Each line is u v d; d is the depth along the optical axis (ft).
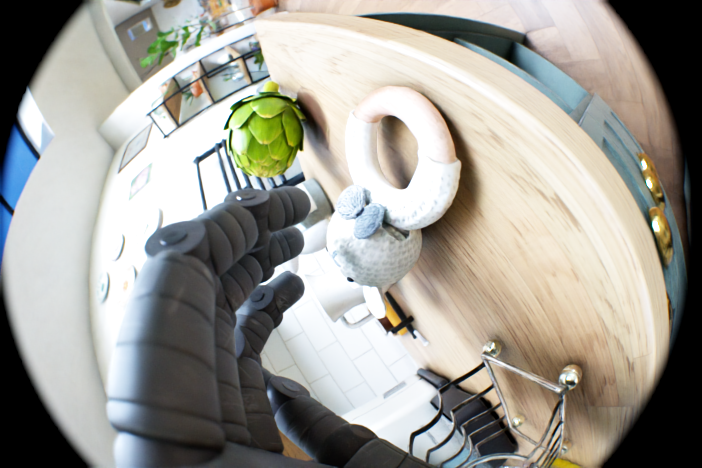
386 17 0.776
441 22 0.891
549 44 0.961
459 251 0.375
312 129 0.771
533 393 0.272
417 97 0.228
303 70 0.519
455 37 0.975
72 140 2.229
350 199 0.381
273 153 0.664
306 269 2.275
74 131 2.265
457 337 0.577
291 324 2.028
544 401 0.232
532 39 1.116
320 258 2.317
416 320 0.930
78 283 2.050
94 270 2.551
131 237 2.780
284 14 0.530
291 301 0.356
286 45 0.497
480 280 0.351
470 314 0.441
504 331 0.332
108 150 4.376
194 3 12.279
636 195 0.256
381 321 1.337
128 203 3.211
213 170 3.171
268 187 2.856
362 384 1.718
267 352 1.906
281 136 0.660
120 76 4.992
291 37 0.438
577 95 0.883
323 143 0.759
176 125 3.960
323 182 1.127
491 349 0.349
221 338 0.177
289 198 0.272
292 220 0.281
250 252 0.285
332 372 1.792
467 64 0.185
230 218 0.200
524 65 1.236
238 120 0.602
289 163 0.750
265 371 0.301
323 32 0.321
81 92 2.154
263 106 0.607
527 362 0.280
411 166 0.376
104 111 3.994
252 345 0.267
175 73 4.639
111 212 3.231
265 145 0.643
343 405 1.630
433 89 0.225
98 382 1.342
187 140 3.793
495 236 0.268
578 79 0.920
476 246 0.321
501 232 0.253
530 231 0.202
